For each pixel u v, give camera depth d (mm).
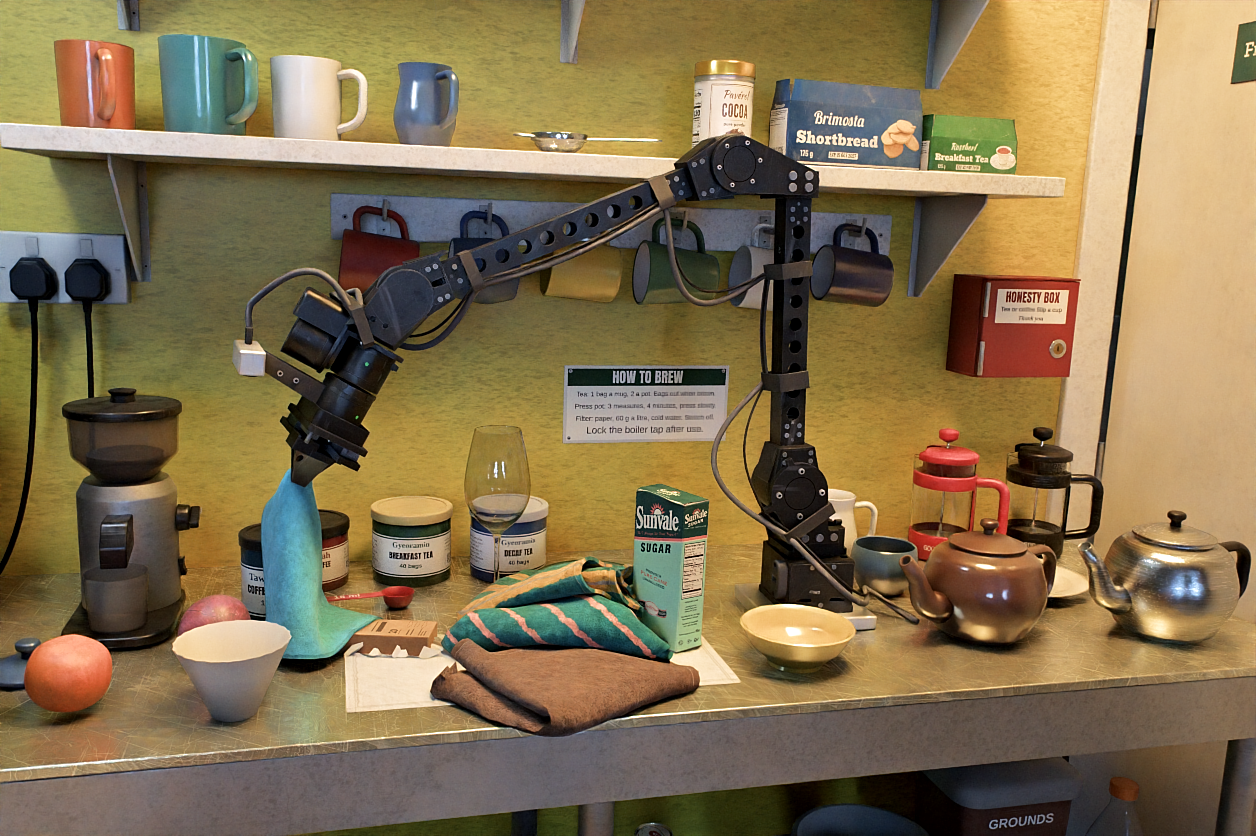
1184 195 1637
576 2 1426
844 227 1575
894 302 1678
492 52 1462
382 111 1441
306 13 1397
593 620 1165
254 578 1266
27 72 1332
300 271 1126
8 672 1105
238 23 1379
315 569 1186
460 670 1132
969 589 1276
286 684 1132
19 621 1278
